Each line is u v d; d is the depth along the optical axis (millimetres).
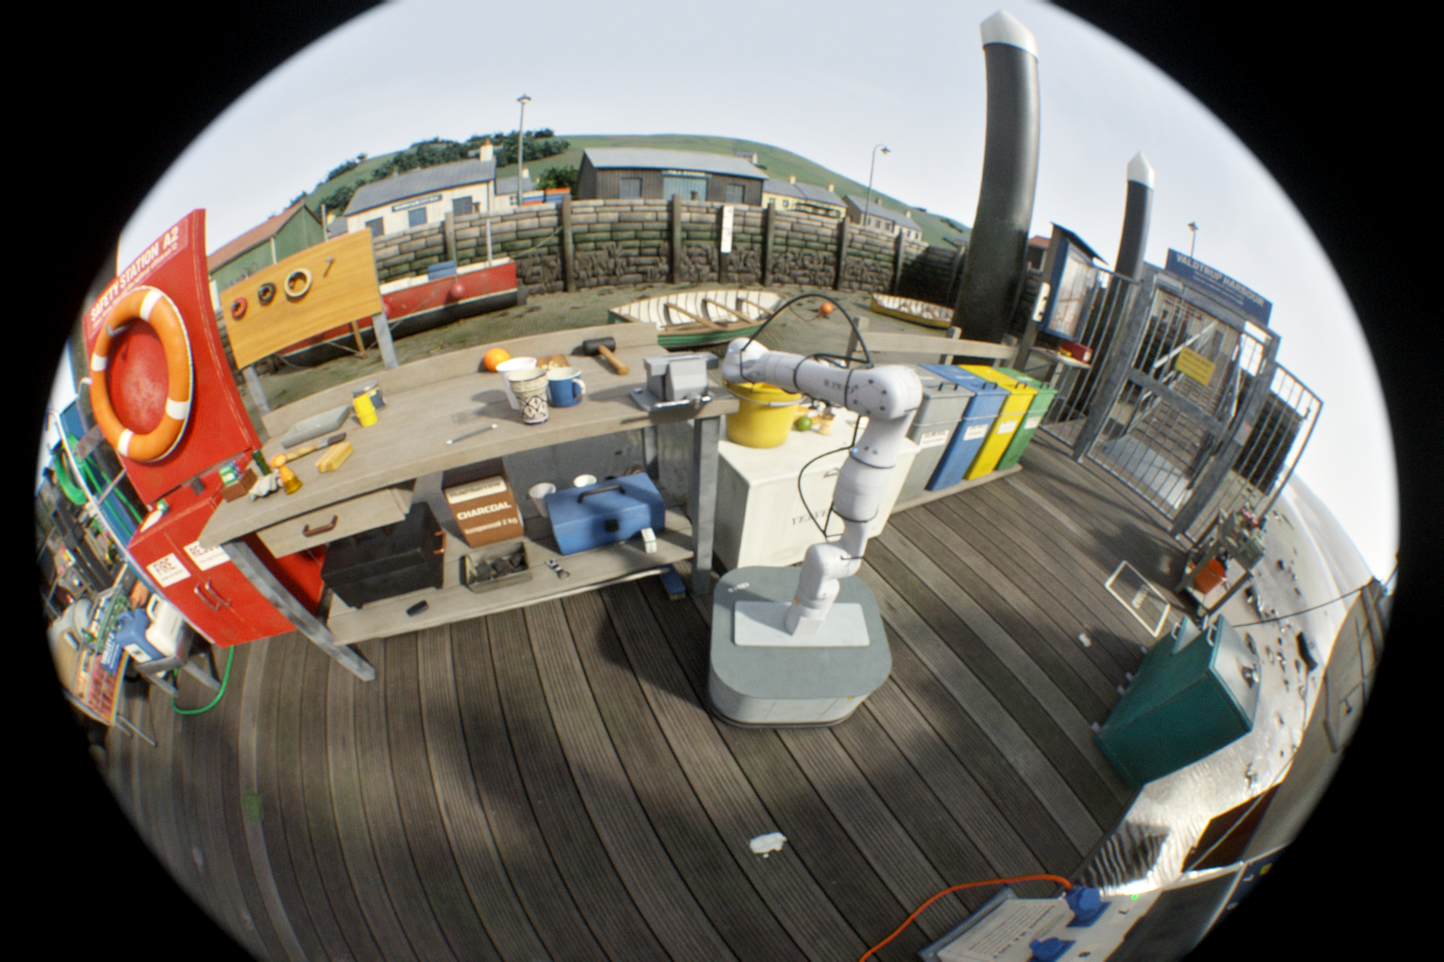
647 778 940
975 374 1830
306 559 1064
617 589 1484
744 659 965
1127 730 780
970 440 1824
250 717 725
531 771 912
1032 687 1142
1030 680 1167
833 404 931
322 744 784
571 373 851
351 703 944
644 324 1206
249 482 571
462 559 1216
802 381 642
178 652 546
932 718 1090
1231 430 1252
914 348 1752
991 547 1758
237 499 543
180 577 544
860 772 963
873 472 654
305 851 430
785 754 1015
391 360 901
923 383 1528
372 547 950
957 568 1638
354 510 680
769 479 1200
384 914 380
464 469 1131
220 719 636
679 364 745
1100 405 2320
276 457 512
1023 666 1220
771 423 1250
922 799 870
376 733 888
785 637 1010
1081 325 2089
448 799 784
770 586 1159
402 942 315
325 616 1199
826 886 677
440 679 1101
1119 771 769
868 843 776
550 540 1315
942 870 668
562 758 960
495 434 743
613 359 1041
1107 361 3496
